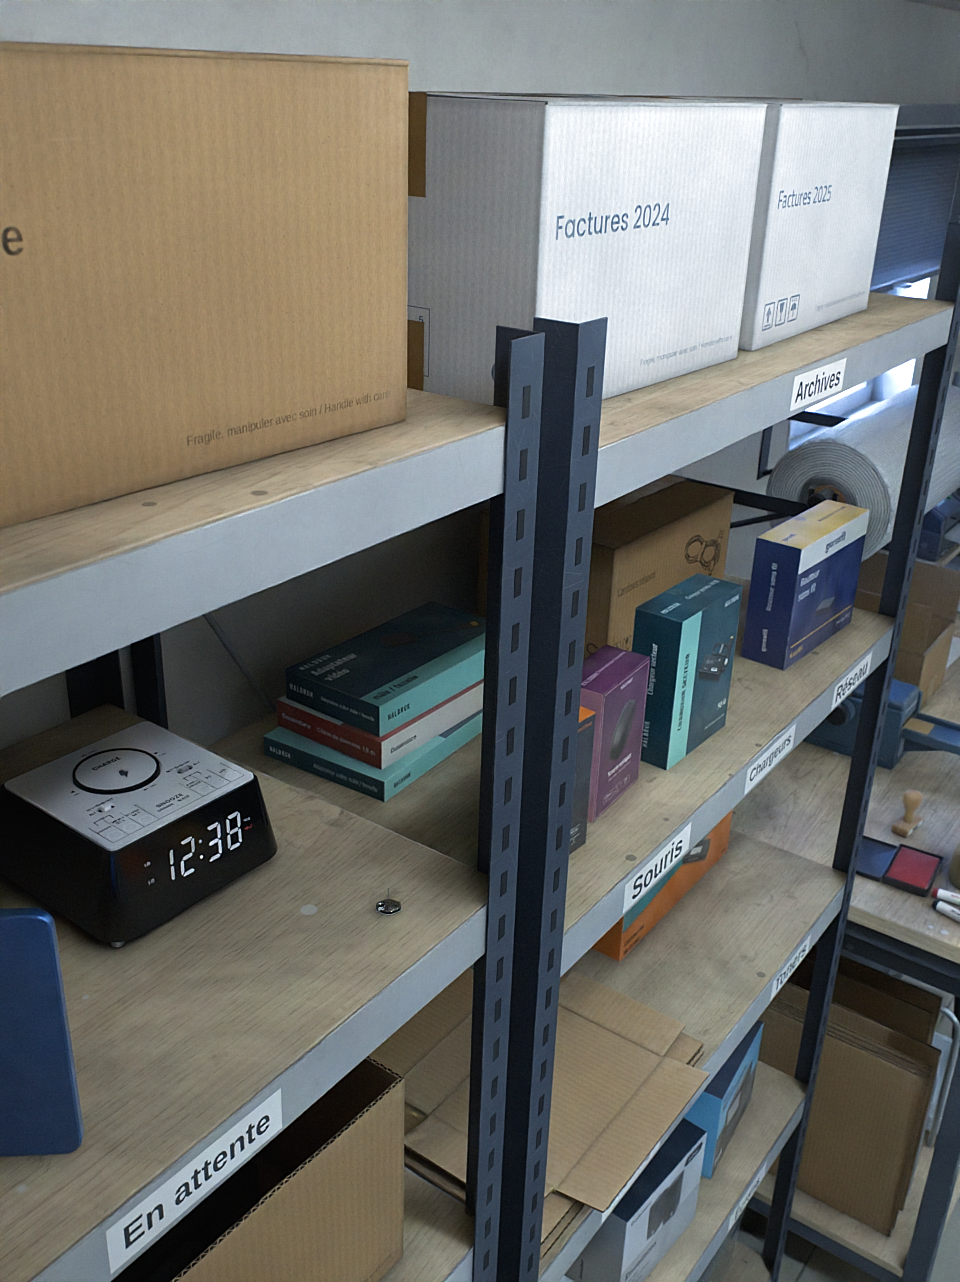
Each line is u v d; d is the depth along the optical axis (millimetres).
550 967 1013
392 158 670
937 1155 1998
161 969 821
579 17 1518
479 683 1320
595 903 1068
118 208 549
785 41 1993
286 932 861
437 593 1604
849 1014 2159
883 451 1769
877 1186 2155
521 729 863
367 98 644
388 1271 1021
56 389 550
